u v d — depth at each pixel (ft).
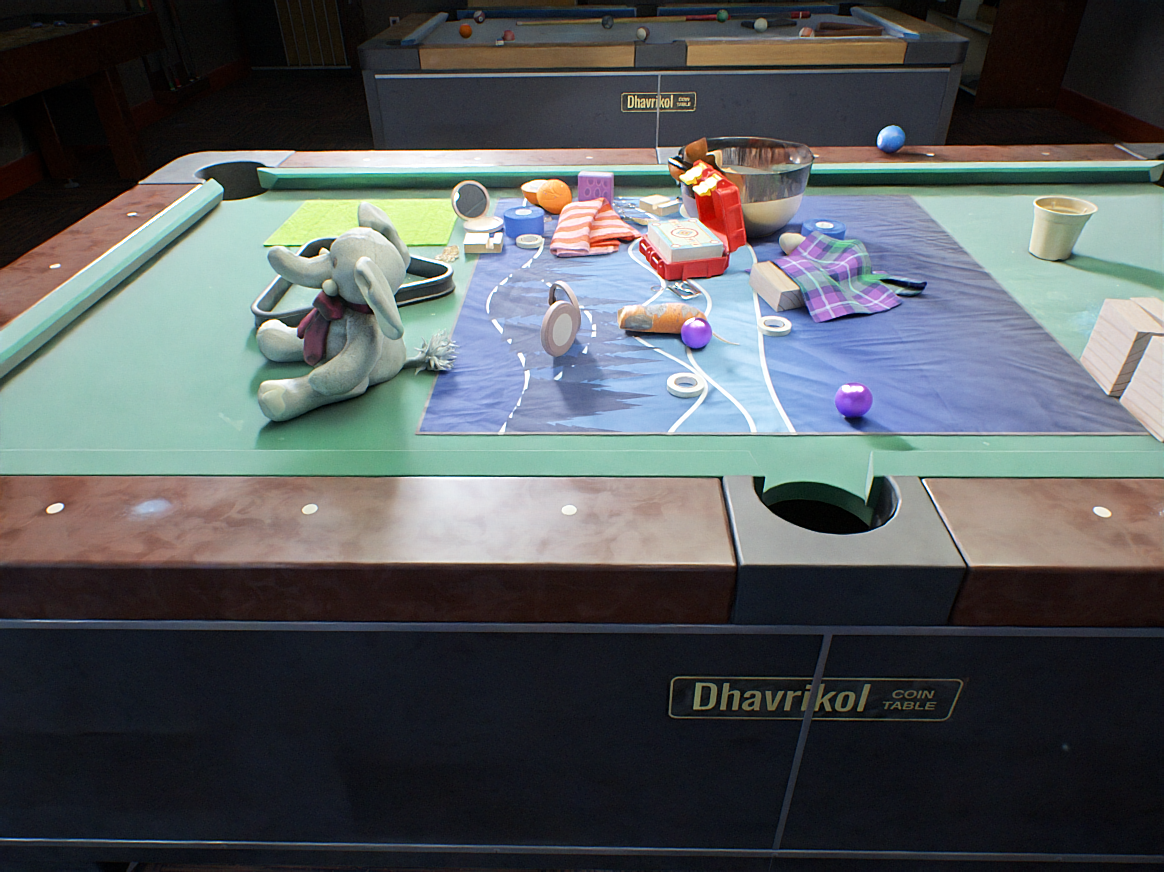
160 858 3.359
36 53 10.829
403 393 3.270
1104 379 3.192
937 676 2.553
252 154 5.819
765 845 3.185
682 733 2.762
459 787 2.991
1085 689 2.574
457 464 2.624
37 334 3.503
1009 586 2.221
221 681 2.653
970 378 3.294
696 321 3.474
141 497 2.500
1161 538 2.274
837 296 3.785
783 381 3.297
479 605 2.315
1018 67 17.483
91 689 2.694
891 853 3.180
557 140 10.452
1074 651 2.469
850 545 2.259
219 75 21.115
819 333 3.648
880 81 9.945
